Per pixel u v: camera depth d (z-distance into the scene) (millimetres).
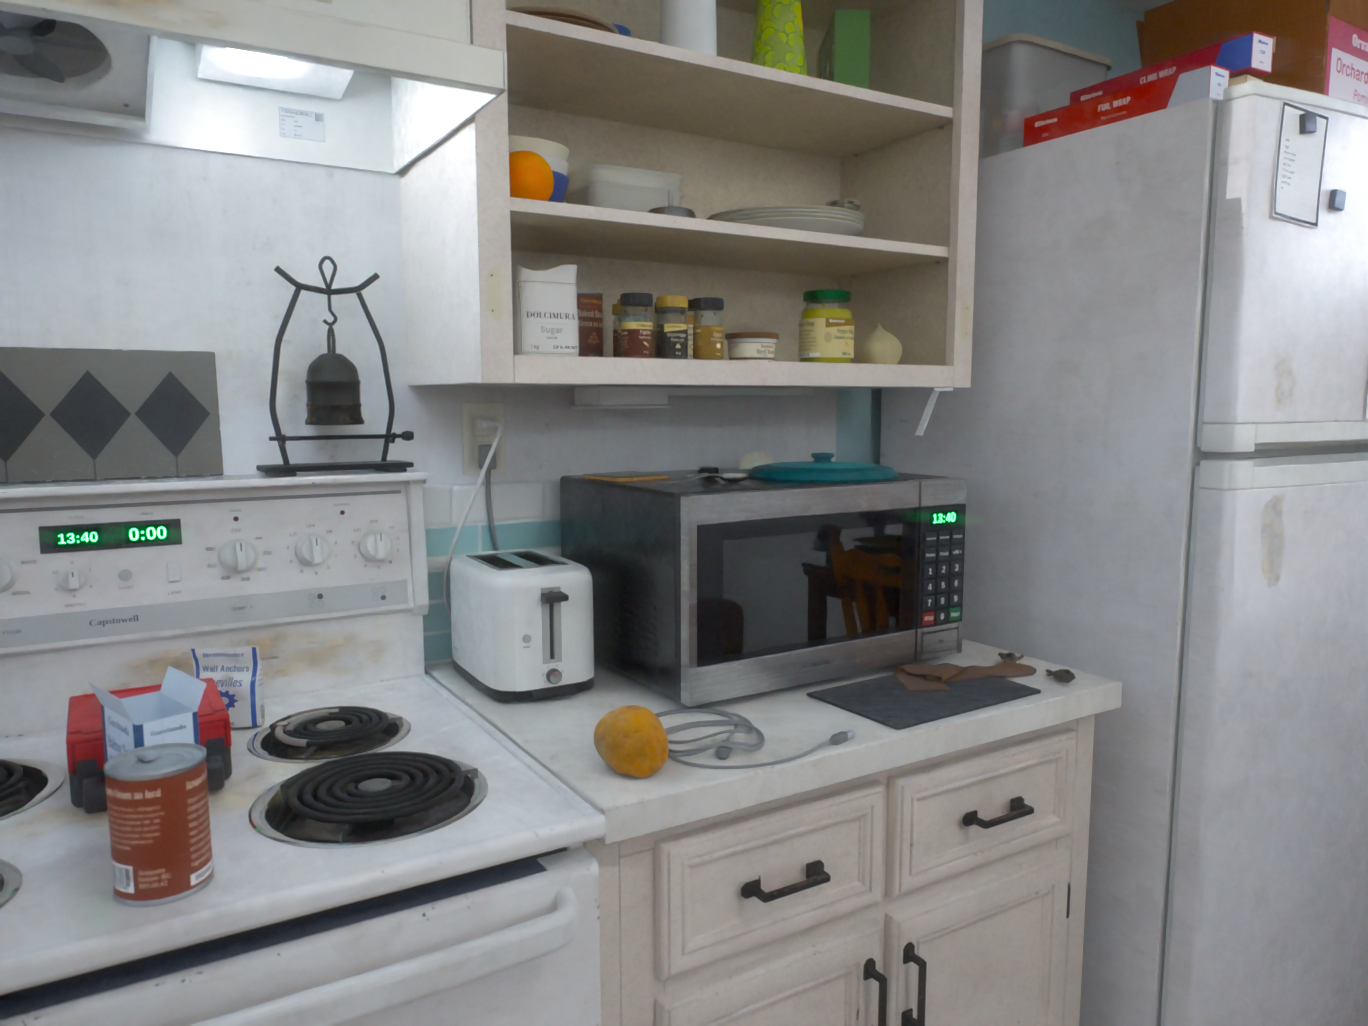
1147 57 1743
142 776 777
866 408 1939
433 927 872
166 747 848
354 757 1082
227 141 1295
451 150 1221
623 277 1622
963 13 1531
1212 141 1338
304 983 817
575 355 1348
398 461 1400
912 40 1660
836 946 1196
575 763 1096
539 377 1218
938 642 1489
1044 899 1411
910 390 1844
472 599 1356
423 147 1287
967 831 1312
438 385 1443
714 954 1095
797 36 1470
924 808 1263
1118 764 1513
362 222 1401
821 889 1182
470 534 1524
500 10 1145
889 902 1264
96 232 1234
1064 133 1539
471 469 1519
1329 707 1512
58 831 929
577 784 1036
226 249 1313
